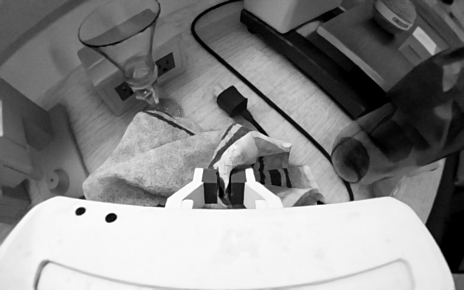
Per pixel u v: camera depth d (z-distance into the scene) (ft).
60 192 0.643
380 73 0.664
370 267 0.179
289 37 0.959
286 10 0.816
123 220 0.249
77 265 0.174
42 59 0.752
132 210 0.270
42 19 0.609
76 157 0.728
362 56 0.688
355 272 0.178
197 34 1.093
